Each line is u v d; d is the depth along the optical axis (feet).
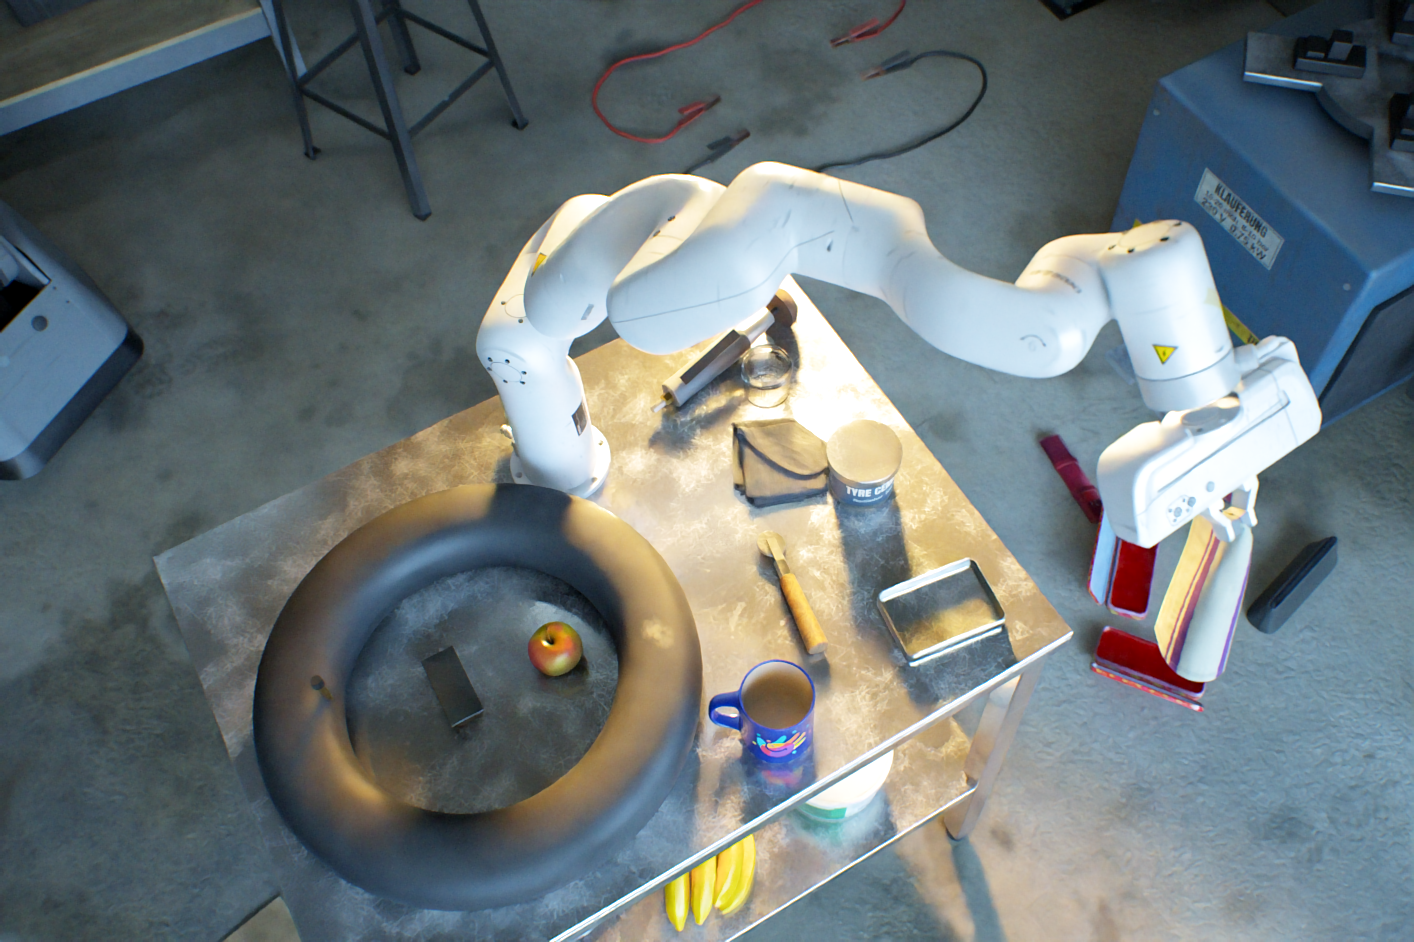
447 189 9.996
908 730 4.809
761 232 3.466
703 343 5.761
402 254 9.659
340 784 4.439
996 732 5.814
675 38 10.852
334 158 10.192
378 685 4.936
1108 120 10.257
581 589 4.963
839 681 4.910
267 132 10.357
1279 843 7.264
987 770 6.249
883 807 6.415
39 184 10.102
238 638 5.049
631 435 5.512
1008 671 4.926
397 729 4.842
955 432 8.741
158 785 7.556
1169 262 3.136
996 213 9.765
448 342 9.219
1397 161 7.021
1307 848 7.246
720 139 10.076
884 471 5.111
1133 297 3.203
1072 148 10.104
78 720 7.776
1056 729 7.636
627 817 4.403
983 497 8.472
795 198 3.526
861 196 3.503
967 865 7.231
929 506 5.303
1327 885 7.139
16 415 8.254
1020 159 10.053
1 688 7.893
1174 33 10.773
